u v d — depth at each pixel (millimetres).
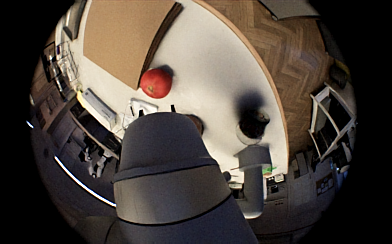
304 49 313
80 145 1288
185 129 68
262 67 129
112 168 1777
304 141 1271
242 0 280
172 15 89
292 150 1637
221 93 193
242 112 215
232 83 171
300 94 708
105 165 1526
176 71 177
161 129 61
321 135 723
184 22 103
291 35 313
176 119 73
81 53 126
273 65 663
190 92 208
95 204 774
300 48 344
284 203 1163
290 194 1210
